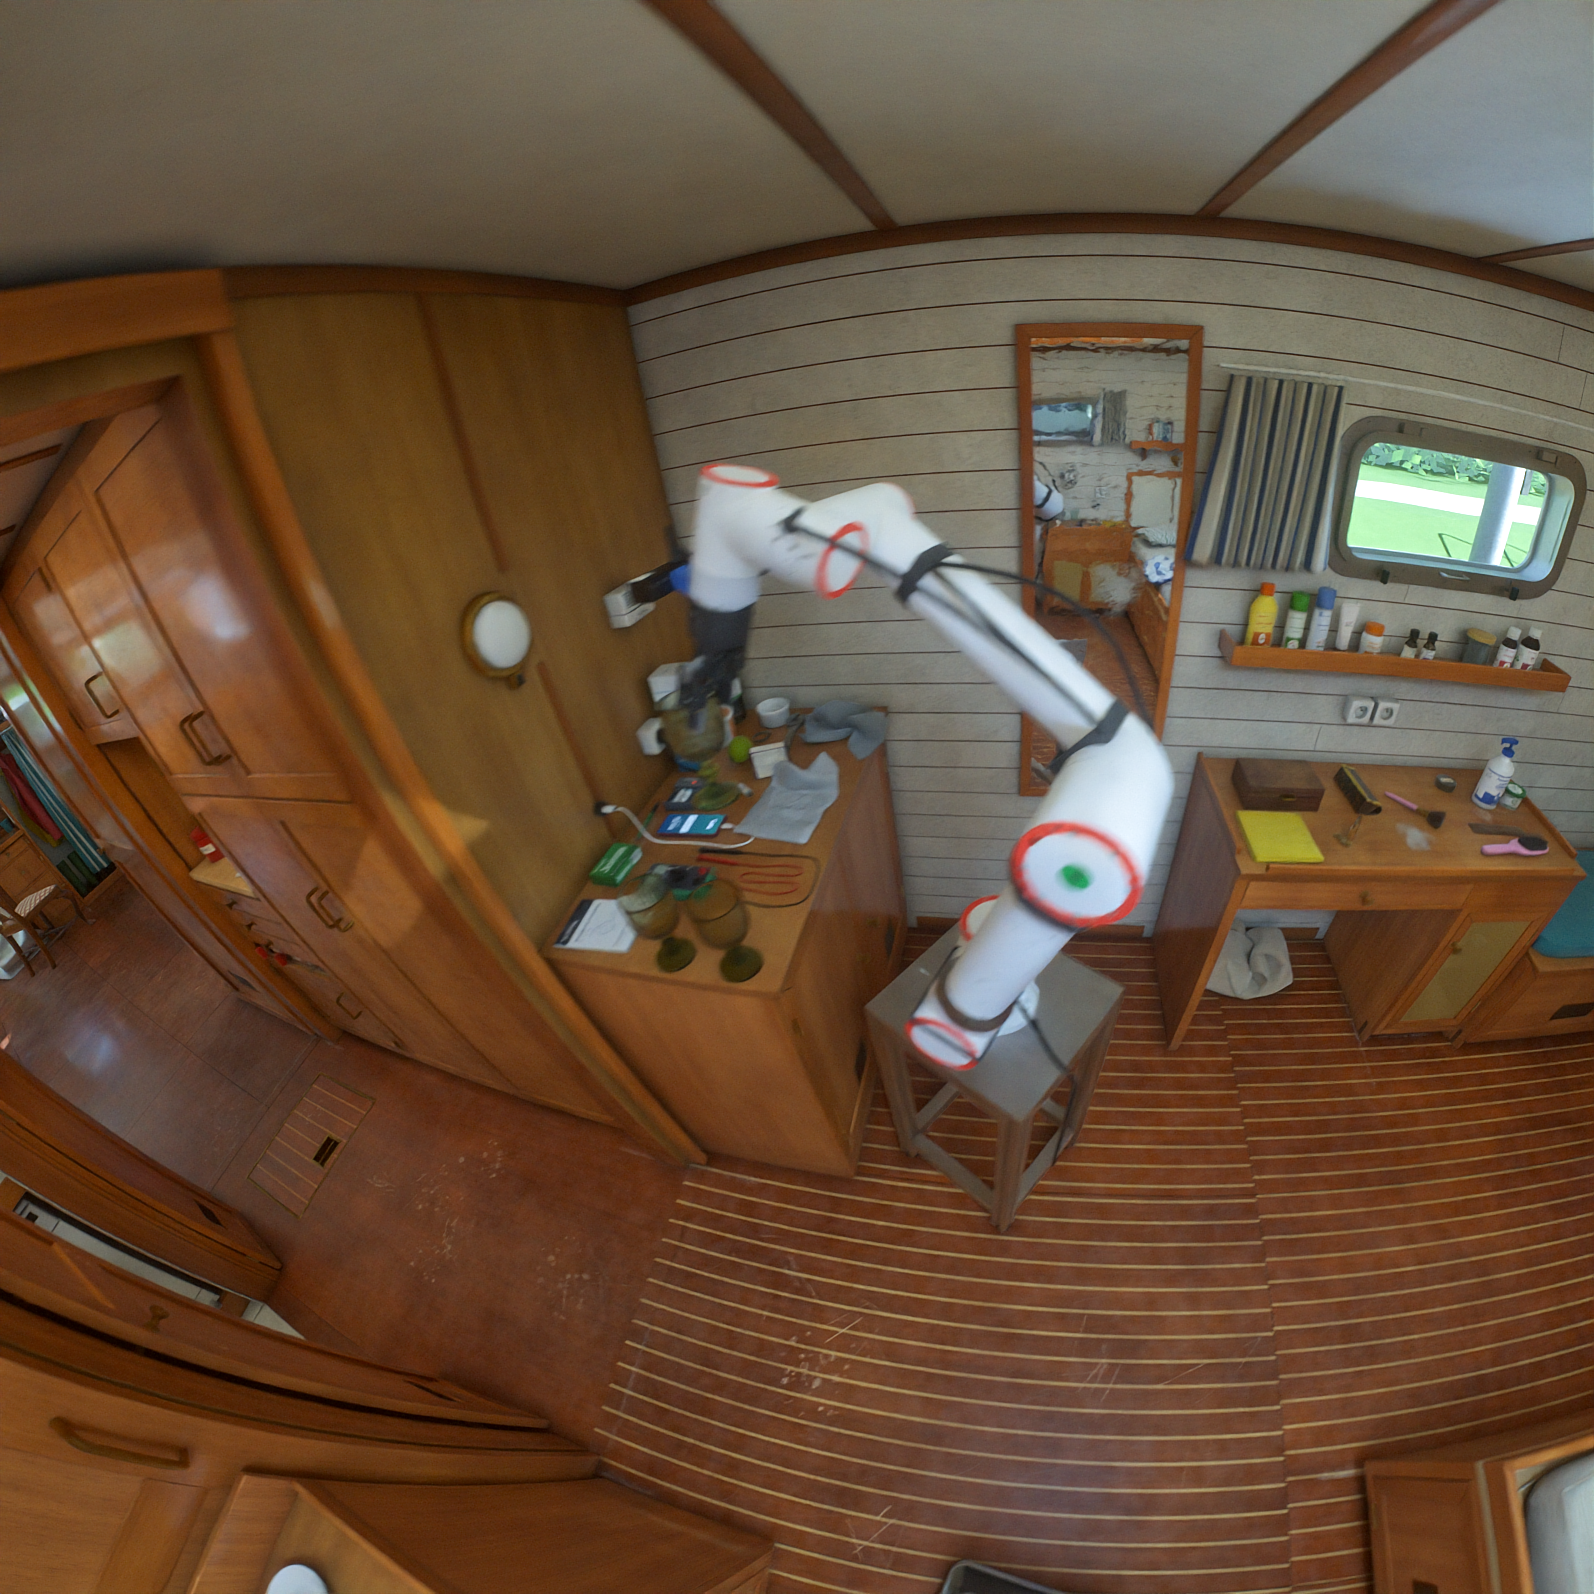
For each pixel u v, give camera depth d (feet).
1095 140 1.757
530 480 2.920
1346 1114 4.507
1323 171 1.707
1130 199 2.456
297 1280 3.533
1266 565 3.748
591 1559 1.541
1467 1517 1.347
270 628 1.712
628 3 0.734
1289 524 3.452
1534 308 2.287
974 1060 2.584
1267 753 4.882
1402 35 0.699
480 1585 1.013
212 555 1.729
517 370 2.637
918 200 2.511
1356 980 5.302
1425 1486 1.700
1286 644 4.053
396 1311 3.519
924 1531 2.534
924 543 1.950
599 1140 5.059
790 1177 4.761
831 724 4.863
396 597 2.196
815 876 3.597
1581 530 3.034
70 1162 2.014
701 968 3.083
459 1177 4.651
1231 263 2.750
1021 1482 2.745
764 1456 2.960
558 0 0.655
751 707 5.500
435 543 2.365
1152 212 2.642
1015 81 1.318
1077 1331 3.547
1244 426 3.111
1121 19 0.933
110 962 7.069
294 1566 0.745
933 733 5.365
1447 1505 1.505
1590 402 2.489
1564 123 0.766
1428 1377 2.646
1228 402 3.079
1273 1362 3.079
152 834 3.814
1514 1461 1.319
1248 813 4.285
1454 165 1.302
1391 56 0.800
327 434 1.693
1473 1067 4.514
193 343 1.061
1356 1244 3.601
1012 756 5.377
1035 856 1.687
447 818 2.457
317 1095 5.263
